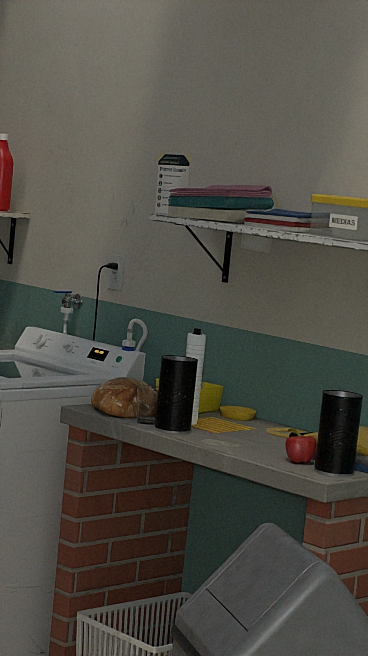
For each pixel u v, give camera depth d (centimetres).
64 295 483.8
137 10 464.7
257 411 429.6
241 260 433.6
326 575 272.0
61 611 421.9
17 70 508.8
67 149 490.0
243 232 397.6
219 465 371.8
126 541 432.5
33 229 503.3
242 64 432.4
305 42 414.9
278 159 422.7
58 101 493.1
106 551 427.2
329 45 408.6
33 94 502.6
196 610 293.9
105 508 424.3
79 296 485.4
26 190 505.8
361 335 401.7
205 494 445.3
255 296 429.7
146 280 463.0
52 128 495.5
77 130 486.2
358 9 401.1
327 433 355.7
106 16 475.3
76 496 416.5
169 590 449.0
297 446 364.6
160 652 395.5
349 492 353.5
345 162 405.1
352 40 402.8
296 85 417.5
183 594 447.4
